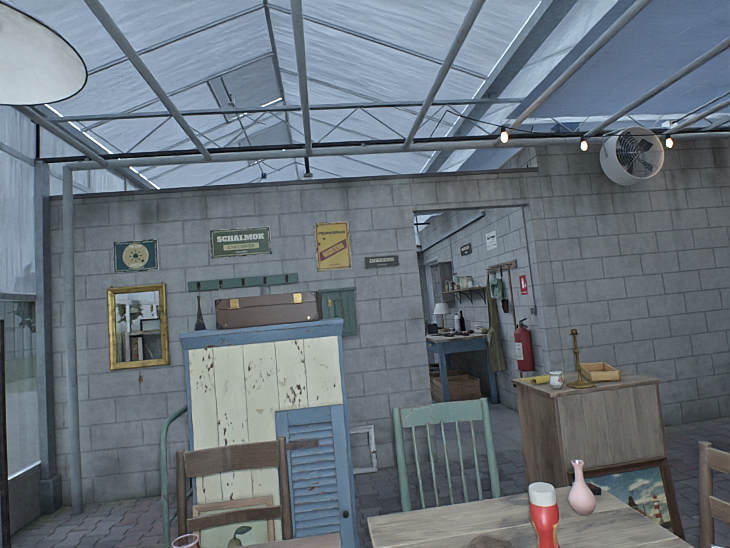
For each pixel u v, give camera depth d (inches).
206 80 164.99
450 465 132.94
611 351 148.14
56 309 130.76
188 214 138.04
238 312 80.35
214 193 139.65
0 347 67.46
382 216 144.67
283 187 142.23
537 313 151.31
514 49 125.57
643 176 141.37
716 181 159.82
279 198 141.73
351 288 136.86
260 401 77.41
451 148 142.74
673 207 156.67
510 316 185.26
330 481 75.10
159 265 135.50
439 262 262.22
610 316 149.46
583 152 155.11
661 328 151.02
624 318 149.94
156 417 130.52
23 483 114.41
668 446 129.89
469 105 164.75
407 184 146.82
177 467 53.71
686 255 155.15
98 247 134.04
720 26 102.45
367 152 139.55
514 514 44.16
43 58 31.95
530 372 170.63
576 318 148.06
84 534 106.83
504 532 40.95
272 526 73.91
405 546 40.21
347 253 141.82
